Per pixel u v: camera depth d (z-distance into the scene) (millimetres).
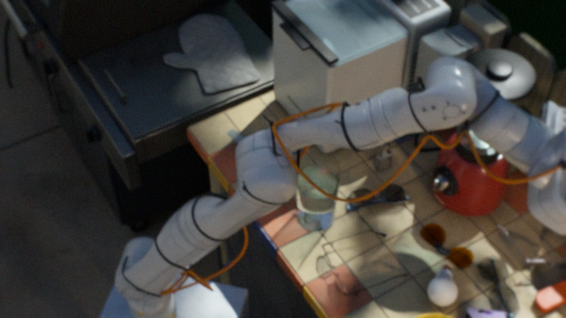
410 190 1832
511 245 1734
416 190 1832
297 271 1683
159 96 2036
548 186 1128
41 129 3179
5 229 2854
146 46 2163
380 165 1851
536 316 1619
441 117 1092
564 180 1152
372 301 1639
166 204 2784
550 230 1762
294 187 1213
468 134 1131
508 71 1539
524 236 1750
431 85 1094
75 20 2047
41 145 3122
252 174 1196
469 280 1674
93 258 2776
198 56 2117
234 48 2141
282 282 1855
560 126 1193
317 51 1691
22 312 2632
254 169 1198
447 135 1948
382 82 1819
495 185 1709
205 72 2079
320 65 1710
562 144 1094
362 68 1741
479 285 1666
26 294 2678
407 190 1832
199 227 1309
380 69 1781
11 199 2944
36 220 2882
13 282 2708
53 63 2260
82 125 2588
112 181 2554
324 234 1748
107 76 2072
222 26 2201
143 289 1474
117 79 2076
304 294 1675
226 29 2194
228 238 1338
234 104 2055
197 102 2023
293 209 1792
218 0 2295
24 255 2781
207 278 1509
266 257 1886
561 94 1695
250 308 2220
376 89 1824
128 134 1964
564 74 1662
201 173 2777
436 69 1111
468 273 1685
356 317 1612
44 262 2763
